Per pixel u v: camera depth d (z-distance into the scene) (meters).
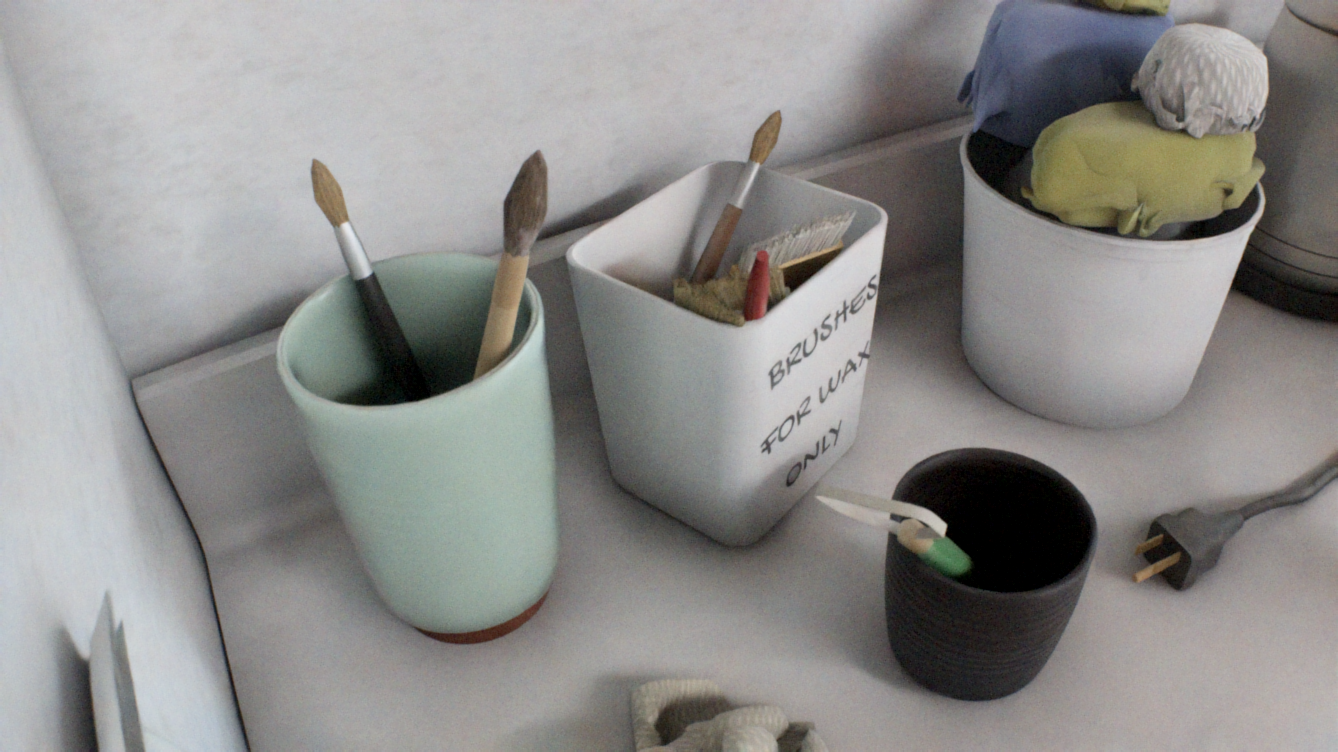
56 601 0.221
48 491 0.247
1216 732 0.380
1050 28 0.484
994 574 0.443
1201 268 0.463
